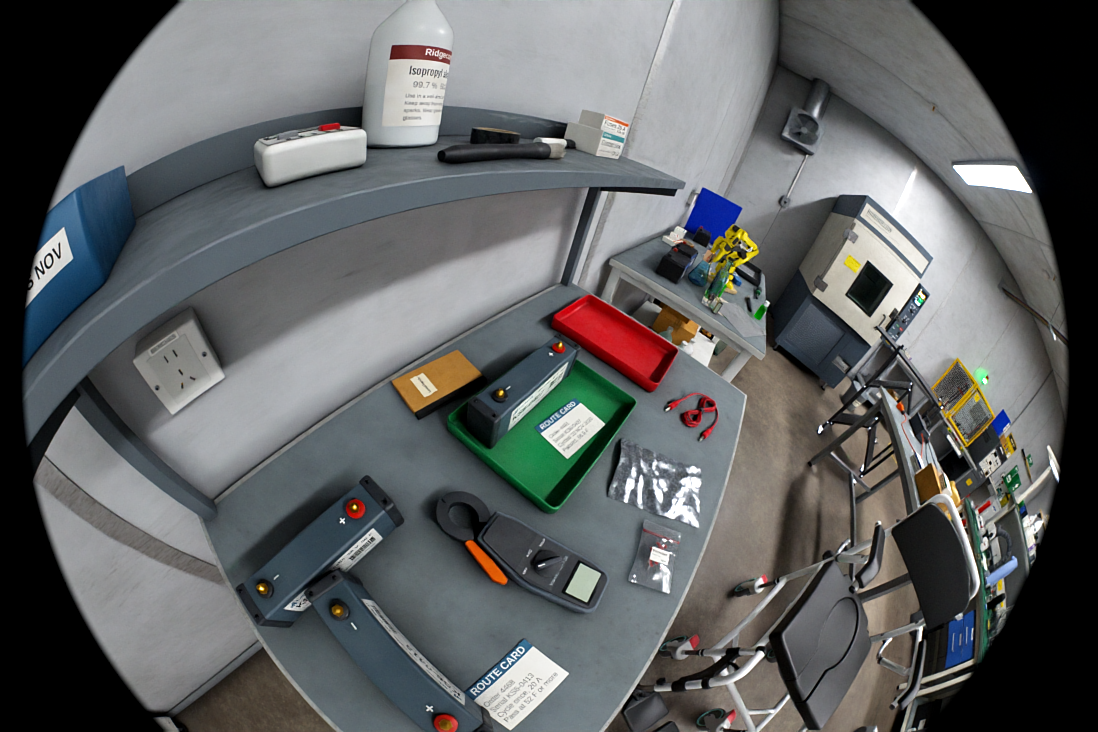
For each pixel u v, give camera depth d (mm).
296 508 312
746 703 618
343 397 462
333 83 171
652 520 431
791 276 3008
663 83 605
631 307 2048
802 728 246
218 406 253
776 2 639
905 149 1186
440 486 401
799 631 447
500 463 444
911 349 2155
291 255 263
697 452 543
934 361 1916
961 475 1428
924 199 1305
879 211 1356
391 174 136
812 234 2584
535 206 589
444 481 407
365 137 131
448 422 442
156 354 138
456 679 231
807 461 1689
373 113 172
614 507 436
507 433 482
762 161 2523
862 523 1366
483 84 303
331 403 443
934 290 1652
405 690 167
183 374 175
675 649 722
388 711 177
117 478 109
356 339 424
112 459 103
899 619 747
